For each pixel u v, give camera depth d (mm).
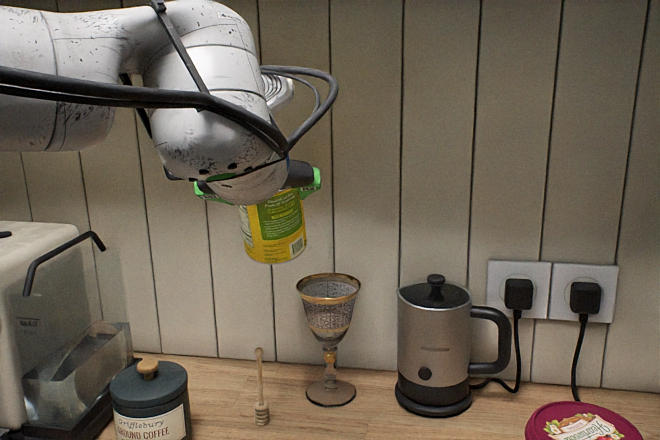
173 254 983
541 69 808
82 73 307
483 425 845
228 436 833
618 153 822
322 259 941
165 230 973
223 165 359
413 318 834
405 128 861
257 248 733
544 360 925
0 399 784
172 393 775
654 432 828
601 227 854
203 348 1025
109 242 997
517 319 891
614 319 888
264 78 541
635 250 855
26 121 300
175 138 349
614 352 903
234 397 919
